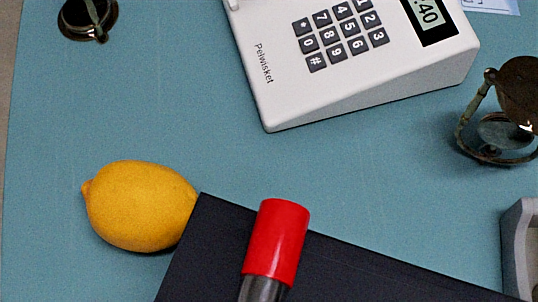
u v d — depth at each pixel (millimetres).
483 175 540
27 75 589
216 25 609
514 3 621
